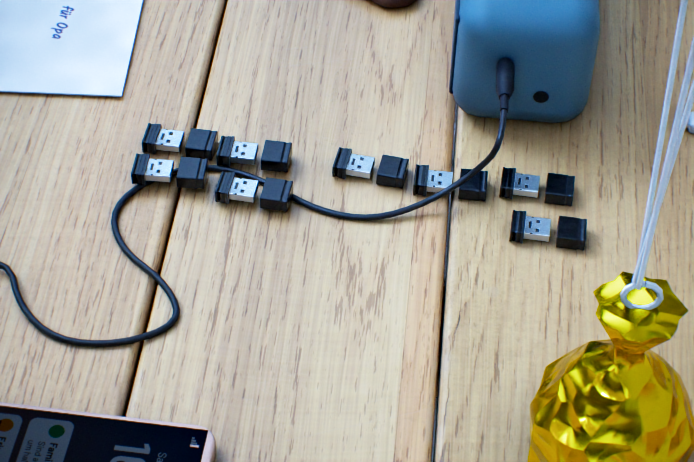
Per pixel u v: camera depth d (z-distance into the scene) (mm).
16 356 676
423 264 721
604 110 801
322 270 717
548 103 771
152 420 642
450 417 658
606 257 727
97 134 780
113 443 632
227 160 758
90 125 784
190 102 799
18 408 644
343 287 710
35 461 625
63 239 727
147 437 635
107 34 833
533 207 749
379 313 699
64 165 763
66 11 847
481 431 653
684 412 603
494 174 765
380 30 844
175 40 834
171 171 755
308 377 672
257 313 697
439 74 819
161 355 679
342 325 693
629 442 591
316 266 718
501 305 704
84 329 688
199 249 725
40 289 704
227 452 642
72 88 801
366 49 832
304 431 651
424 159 772
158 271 719
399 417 657
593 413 592
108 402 660
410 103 802
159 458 627
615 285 579
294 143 778
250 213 742
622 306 572
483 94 771
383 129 787
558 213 747
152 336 684
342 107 798
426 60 827
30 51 822
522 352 684
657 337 561
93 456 627
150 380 669
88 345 679
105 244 725
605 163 773
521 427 655
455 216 744
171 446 632
